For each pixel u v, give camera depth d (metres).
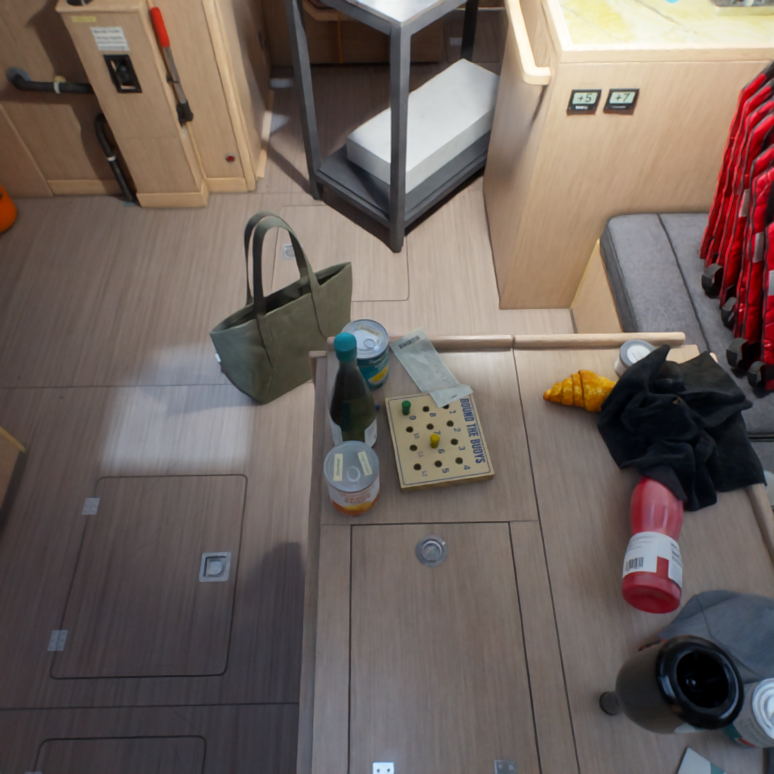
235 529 1.730
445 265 2.256
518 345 1.174
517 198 1.839
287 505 1.767
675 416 1.015
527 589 0.939
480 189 2.473
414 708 0.854
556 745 0.830
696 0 1.502
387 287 2.201
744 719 0.774
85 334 2.093
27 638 1.578
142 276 2.231
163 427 1.902
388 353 1.078
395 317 2.128
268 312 1.781
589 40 1.410
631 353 1.110
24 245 2.314
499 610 0.922
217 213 2.403
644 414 1.038
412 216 2.203
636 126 1.531
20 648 1.566
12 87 2.077
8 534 1.723
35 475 1.818
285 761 1.434
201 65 2.024
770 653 0.839
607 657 0.888
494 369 1.152
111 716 1.484
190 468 1.829
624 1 1.501
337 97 2.802
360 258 2.275
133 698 1.505
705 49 1.367
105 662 1.548
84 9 1.781
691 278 1.612
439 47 2.869
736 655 0.839
